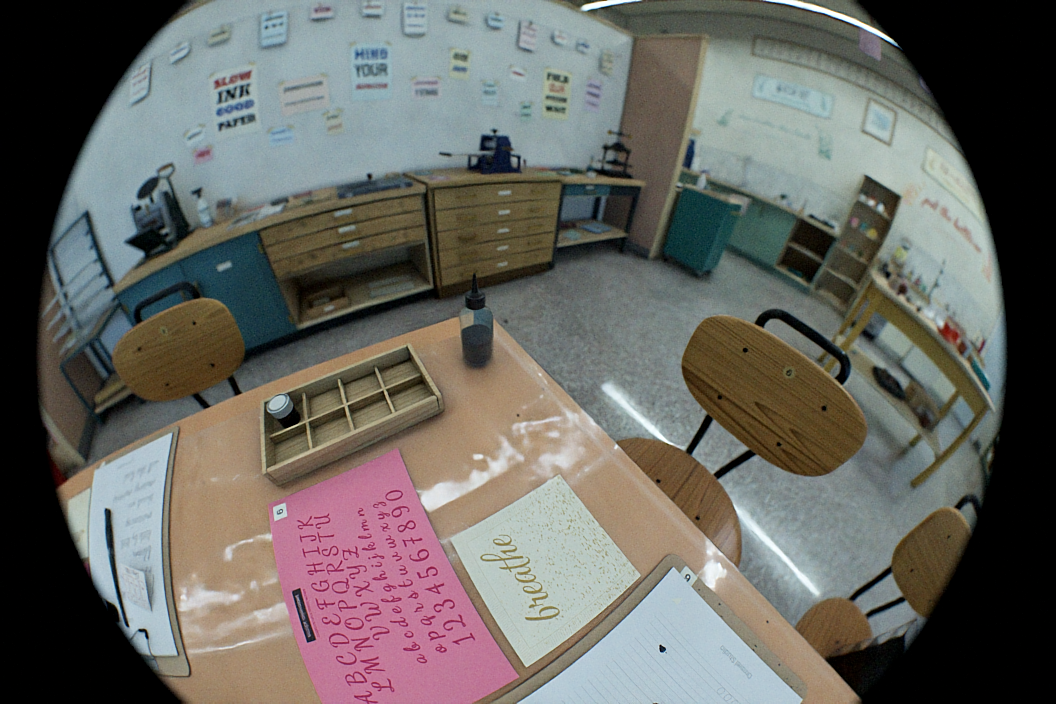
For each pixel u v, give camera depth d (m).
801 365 0.378
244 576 0.163
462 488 0.270
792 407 0.402
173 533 0.159
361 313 1.699
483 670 0.151
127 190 0.607
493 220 1.741
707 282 2.559
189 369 0.449
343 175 1.502
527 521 0.248
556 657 0.162
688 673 0.139
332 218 1.223
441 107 1.562
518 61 1.577
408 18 1.040
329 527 0.220
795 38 1.559
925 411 0.858
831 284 2.762
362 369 0.352
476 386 0.373
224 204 1.050
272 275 1.181
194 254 0.859
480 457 0.297
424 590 0.194
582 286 2.203
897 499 0.802
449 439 0.311
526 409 0.351
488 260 1.912
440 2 1.059
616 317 1.907
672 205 2.529
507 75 1.618
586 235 2.514
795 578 0.683
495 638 0.172
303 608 0.160
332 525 0.222
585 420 0.343
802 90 1.963
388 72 1.240
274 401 0.271
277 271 1.190
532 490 0.274
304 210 1.107
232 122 0.895
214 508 0.200
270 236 1.077
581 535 0.240
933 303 0.755
